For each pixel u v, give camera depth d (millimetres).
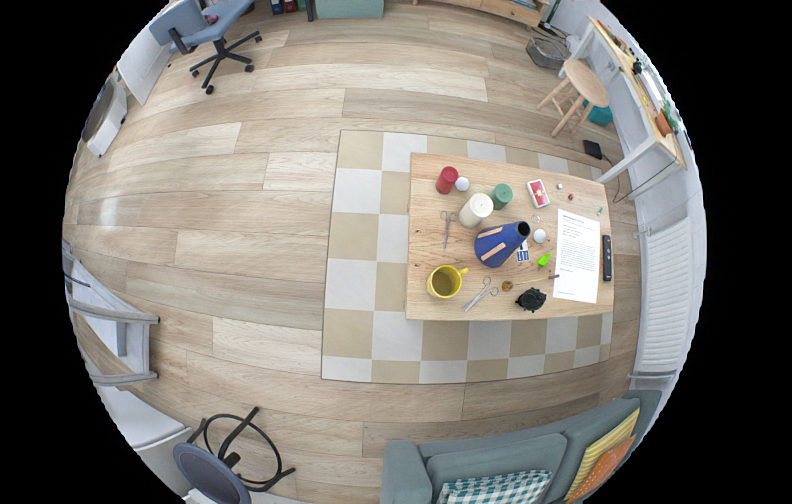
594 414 992
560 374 1261
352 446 1174
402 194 1395
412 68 1553
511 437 1007
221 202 1366
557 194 984
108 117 1182
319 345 1263
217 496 625
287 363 1240
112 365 1127
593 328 1303
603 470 561
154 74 1465
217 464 672
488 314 896
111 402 688
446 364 1259
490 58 1608
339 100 1491
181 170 1393
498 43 1651
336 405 1213
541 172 997
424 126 1476
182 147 1421
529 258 934
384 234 1357
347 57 1557
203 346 1229
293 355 1248
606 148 1533
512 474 757
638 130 1304
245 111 1469
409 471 750
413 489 648
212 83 1514
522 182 984
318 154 1426
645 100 759
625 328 1311
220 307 1271
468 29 1663
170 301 1259
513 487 667
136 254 1292
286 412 1194
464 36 1642
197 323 1249
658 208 1201
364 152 1428
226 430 1147
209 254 1315
